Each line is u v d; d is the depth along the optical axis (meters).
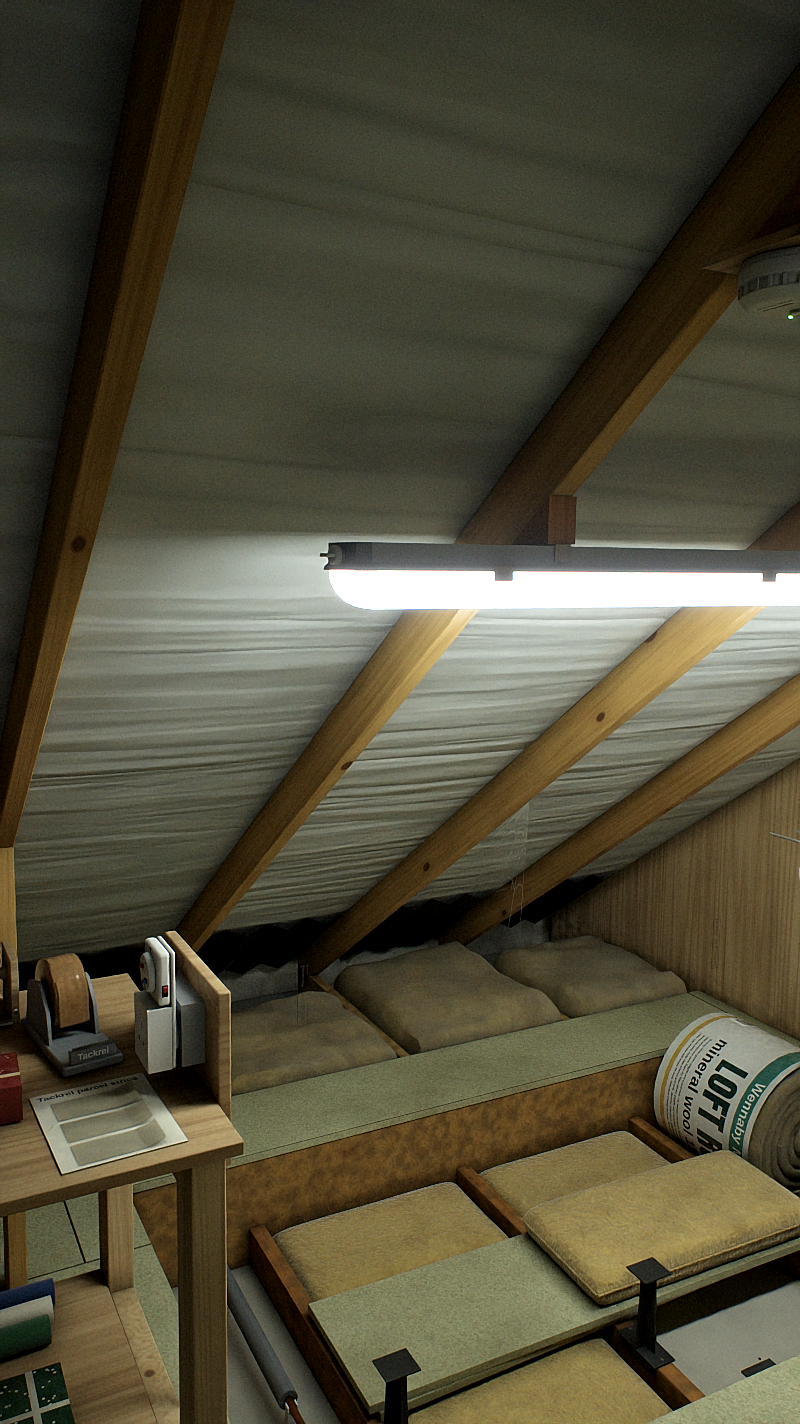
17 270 0.983
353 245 1.052
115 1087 1.424
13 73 0.825
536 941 4.551
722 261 1.035
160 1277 2.180
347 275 1.084
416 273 1.104
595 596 1.420
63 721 1.798
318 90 0.899
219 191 0.962
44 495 1.272
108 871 2.528
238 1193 2.629
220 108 0.893
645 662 2.129
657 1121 3.137
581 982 3.601
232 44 0.848
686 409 1.446
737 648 2.285
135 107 0.835
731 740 2.746
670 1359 2.230
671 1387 2.176
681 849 3.726
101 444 1.077
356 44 0.871
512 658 2.030
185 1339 1.352
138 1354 1.658
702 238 1.120
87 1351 1.647
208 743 2.026
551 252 1.128
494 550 1.347
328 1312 2.309
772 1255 2.527
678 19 0.926
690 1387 2.162
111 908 2.796
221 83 0.874
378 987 3.520
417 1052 3.220
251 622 1.659
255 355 1.151
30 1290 1.723
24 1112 1.362
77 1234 2.316
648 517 1.680
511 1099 2.987
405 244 1.067
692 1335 2.442
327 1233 2.648
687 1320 2.490
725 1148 2.878
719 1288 2.601
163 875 2.666
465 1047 3.226
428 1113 2.863
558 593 1.388
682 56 0.960
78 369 1.079
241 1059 3.052
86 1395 1.561
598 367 1.281
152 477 1.291
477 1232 2.661
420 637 1.712
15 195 0.916
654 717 2.547
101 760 1.971
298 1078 3.020
